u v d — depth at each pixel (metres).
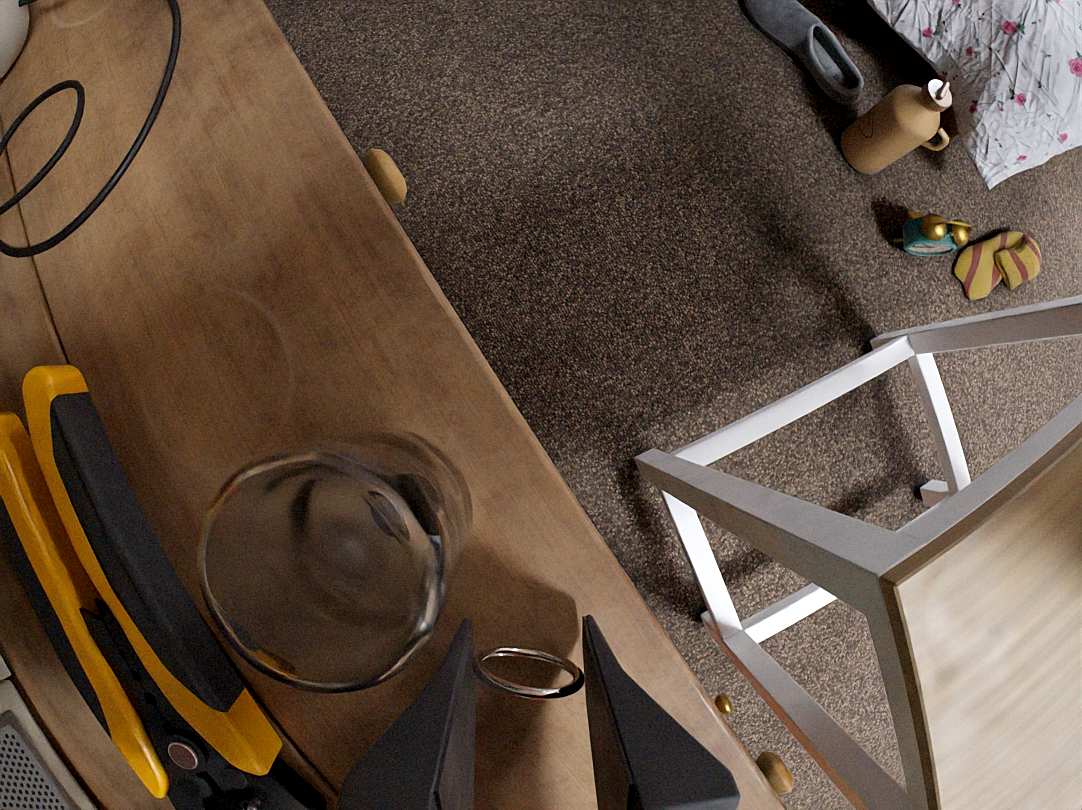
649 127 0.922
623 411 0.910
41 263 0.178
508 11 0.917
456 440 0.184
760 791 0.186
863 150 0.874
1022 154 0.736
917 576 0.231
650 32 0.926
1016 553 0.234
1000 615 0.233
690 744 0.120
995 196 0.951
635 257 0.916
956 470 0.794
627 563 0.906
